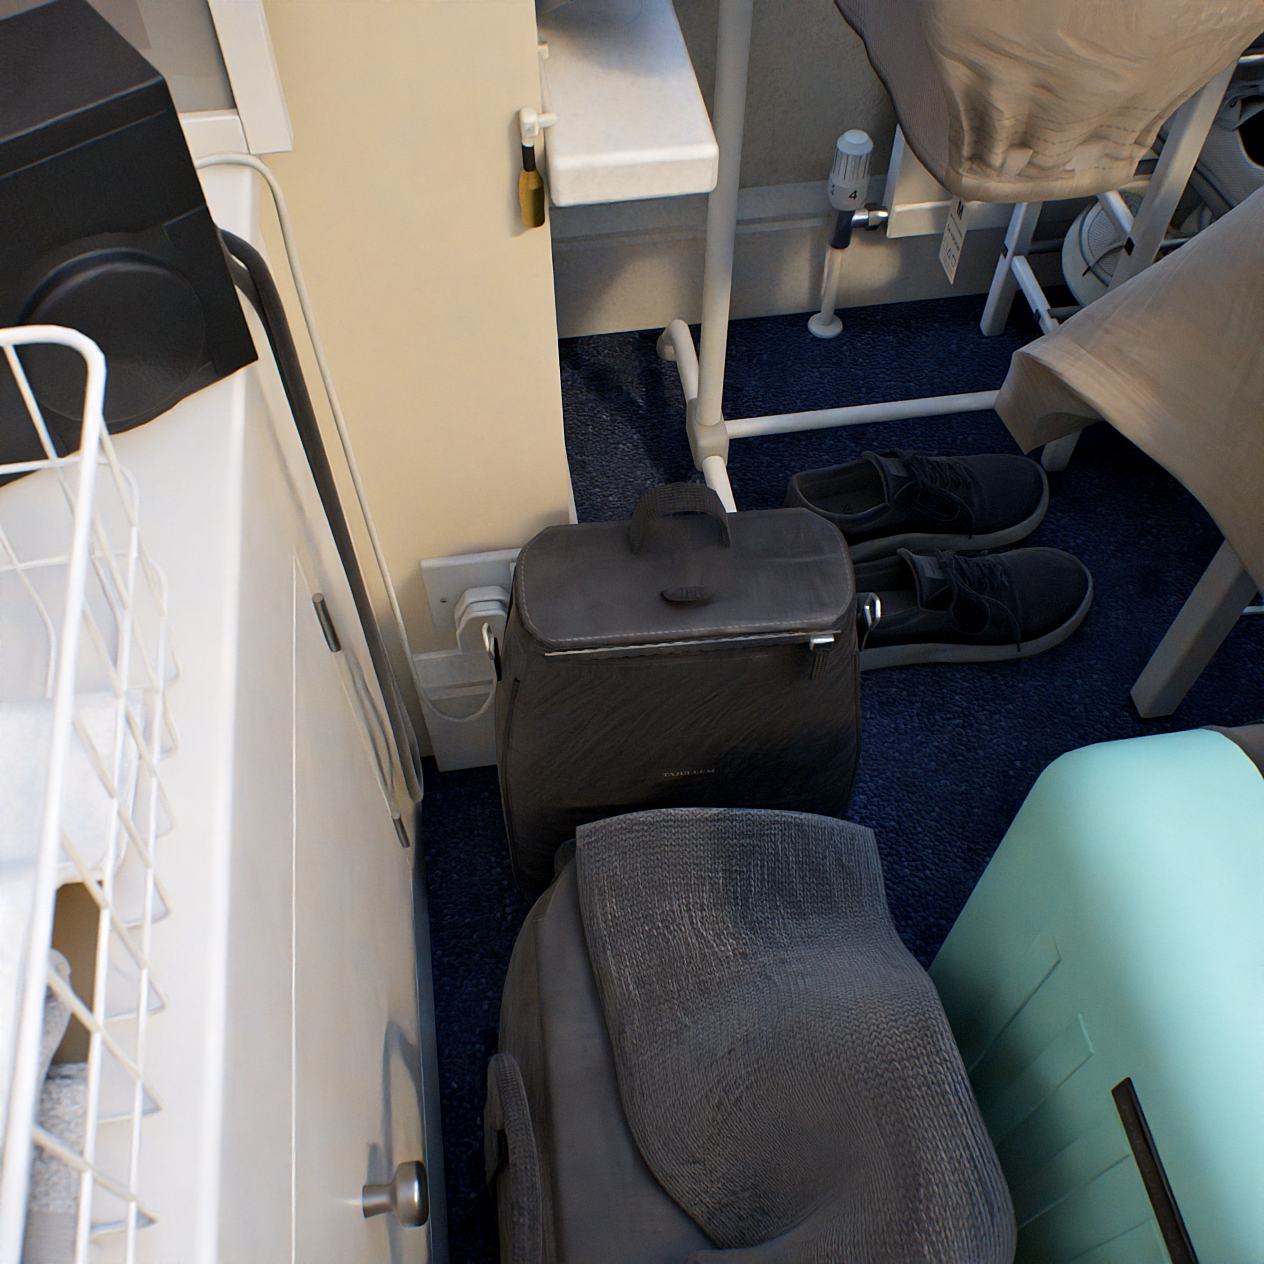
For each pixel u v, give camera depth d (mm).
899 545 1272
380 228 678
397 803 948
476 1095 982
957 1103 576
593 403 1410
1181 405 808
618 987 737
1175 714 1178
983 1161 568
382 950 776
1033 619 1185
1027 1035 619
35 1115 301
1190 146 1019
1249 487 789
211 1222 327
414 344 748
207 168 579
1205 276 786
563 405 1408
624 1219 676
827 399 1413
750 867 782
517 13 592
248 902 459
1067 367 860
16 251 406
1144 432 826
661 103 666
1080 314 890
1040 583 1196
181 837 387
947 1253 556
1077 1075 563
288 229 612
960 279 1490
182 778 399
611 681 769
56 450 467
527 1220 558
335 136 630
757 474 1349
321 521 750
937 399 1291
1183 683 1117
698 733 818
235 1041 367
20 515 461
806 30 1218
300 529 672
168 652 426
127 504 351
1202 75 623
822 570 762
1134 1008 500
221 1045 354
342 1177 566
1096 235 1297
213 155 568
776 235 1395
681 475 1348
